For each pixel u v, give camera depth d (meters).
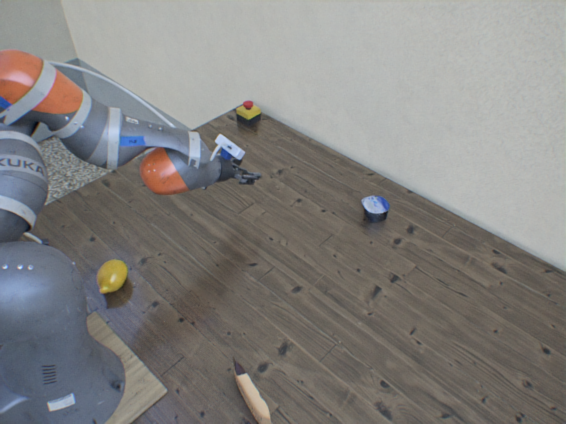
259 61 1.896
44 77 0.944
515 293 1.301
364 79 1.571
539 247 1.420
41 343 0.846
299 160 1.730
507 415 1.059
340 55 1.592
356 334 1.207
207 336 1.201
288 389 1.101
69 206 1.549
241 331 1.212
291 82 1.825
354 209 1.543
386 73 1.498
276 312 1.254
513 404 1.077
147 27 2.362
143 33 2.417
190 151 1.151
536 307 1.268
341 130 1.763
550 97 1.189
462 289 1.311
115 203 1.560
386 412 1.063
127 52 2.638
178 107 2.538
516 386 1.108
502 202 1.433
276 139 1.826
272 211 1.535
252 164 1.712
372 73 1.536
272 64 1.851
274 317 1.243
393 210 1.540
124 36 2.572
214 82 2.188
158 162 1.163
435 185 1.580
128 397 1.072
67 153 3.161
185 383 1.111
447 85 1.371
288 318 1.241
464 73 1.317
